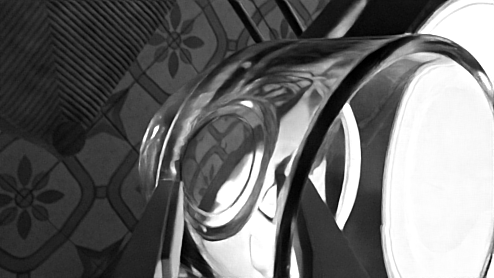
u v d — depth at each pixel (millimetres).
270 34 1346
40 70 596
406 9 426
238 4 1097
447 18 414
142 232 117
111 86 647
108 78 641
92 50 627
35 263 1079
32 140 651
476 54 462
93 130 1115
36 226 1072
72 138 612
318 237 114
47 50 598
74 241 1120
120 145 1153
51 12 596
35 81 594
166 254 113
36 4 587
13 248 1051
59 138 604
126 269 105
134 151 1173
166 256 112
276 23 1353
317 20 402
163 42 1182
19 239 1056
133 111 1161
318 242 112
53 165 1077
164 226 120
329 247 110
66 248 1112
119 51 645
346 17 391
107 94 646
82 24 617
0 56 571
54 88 607
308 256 113
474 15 436
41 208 1073
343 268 103
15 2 574
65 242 1109
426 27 398
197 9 1221
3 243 1040
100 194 1141
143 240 114
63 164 1088
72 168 1099
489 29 453
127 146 1163
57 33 602
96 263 1154
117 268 105
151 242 114
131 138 1166
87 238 1136
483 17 444
